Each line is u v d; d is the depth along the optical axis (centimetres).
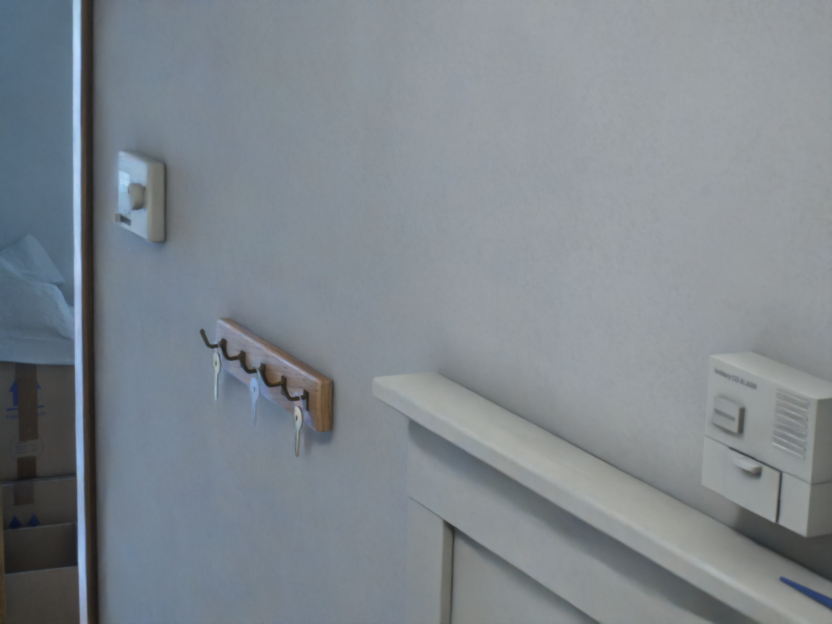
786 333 128.1
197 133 230.0
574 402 154.2
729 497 129.0
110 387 270.0
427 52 173.3
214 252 227.4
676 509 138.7
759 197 129.7
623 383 147.3
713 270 135.3
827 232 123.3
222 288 225.8
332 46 192.3
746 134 130.5
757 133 129.4
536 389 159.7
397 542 186.6
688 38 135.9
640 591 140.7
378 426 188.7
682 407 140.1
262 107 210.5
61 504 478.8
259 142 212.0
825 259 123.7
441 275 174.0
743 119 130.7
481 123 165.1
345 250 192.9
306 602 209.1
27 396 470.4
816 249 124.5
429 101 173.7
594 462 149.5
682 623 135.8
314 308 201.2
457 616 171.6
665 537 132.7
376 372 188.2
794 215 126.3
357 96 187.7
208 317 230.9
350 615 198.4
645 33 140.9
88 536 281.4
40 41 502.3
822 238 123.8
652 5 139.8
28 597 441.7
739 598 123.7
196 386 236.7
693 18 135.2
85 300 273.8
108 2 258.9
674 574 136.4
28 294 464.5
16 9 497.8
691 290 138.0
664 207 140.4
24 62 501.7
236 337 217.8
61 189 513.2
